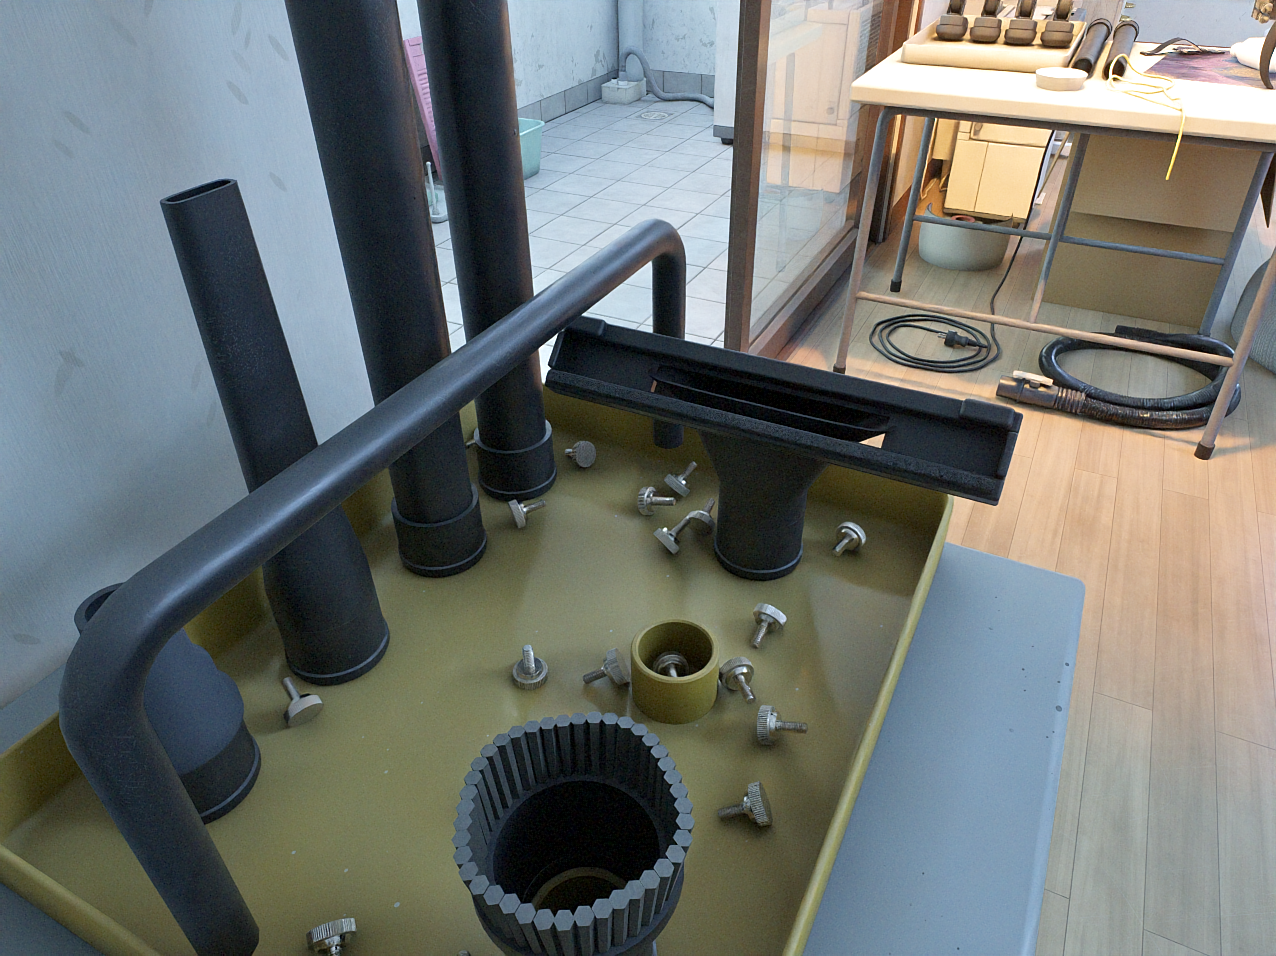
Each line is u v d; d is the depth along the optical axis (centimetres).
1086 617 134.2
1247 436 174.2
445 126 48.7
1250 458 168.0
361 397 75.5
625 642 51.8
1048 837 42.3
